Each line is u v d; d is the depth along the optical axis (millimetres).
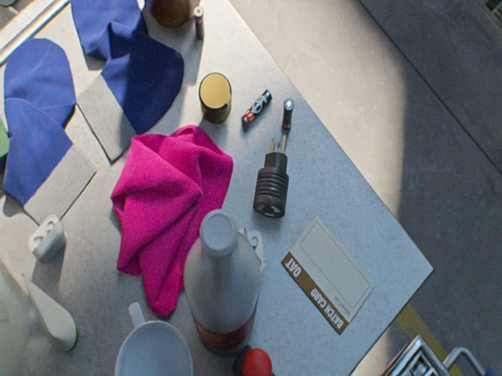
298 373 882
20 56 989
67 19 1010
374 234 933
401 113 1952
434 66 1993
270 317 901
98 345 887
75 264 914
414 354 1035
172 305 889
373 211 941
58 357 882
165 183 907
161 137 940
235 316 724
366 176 1900
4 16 1271
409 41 2013
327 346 892
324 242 926
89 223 930
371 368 1763
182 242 914
